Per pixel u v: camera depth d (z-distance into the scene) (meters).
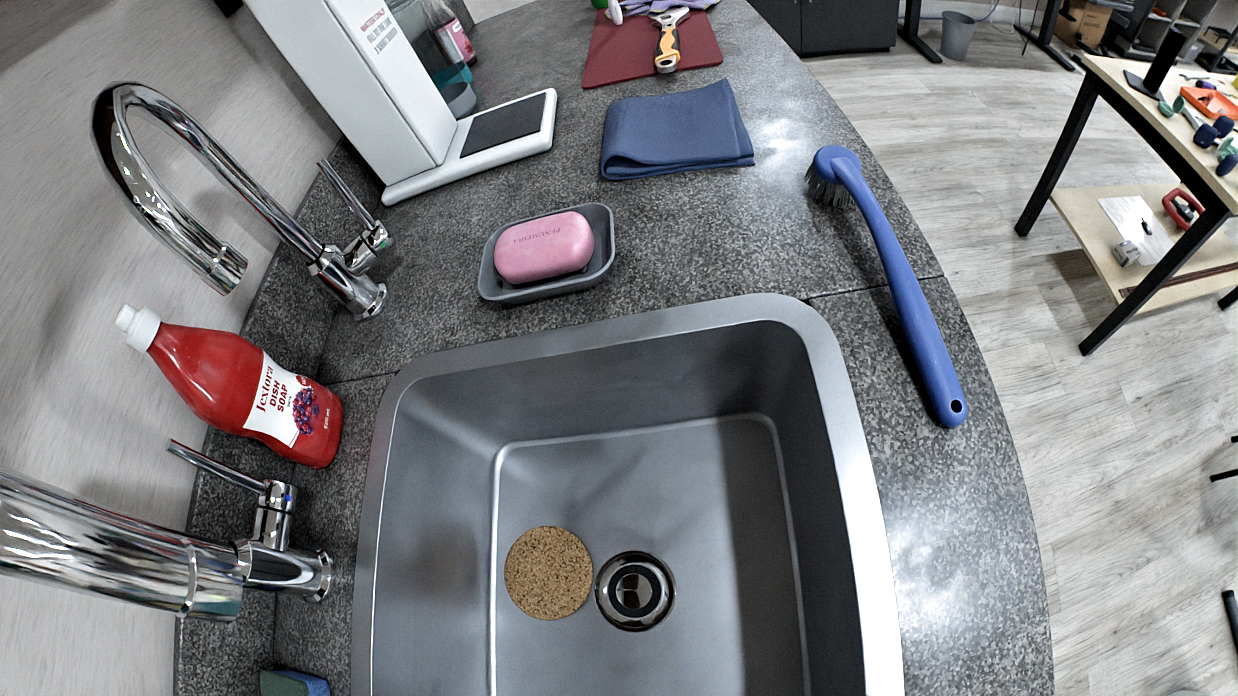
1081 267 1.004
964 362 0.237
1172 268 0.483
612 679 0.340
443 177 0.491
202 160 0.232
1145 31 1.220
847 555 0.214
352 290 0.391
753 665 0.315
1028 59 1.591
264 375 0.282
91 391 0.172
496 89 0.620
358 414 0.361
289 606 0.281
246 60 0.319
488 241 0.386
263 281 0.355
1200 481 0.521
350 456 0.341
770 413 0.416
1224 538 0.407
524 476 0.470
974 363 0.234
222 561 0.089
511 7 1.264
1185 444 0.594
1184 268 0.643
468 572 0.388
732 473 0.411
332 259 0.361
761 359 0.342
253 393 0.266
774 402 0.392
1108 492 0.687
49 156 0.129
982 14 1.847
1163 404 0.685
